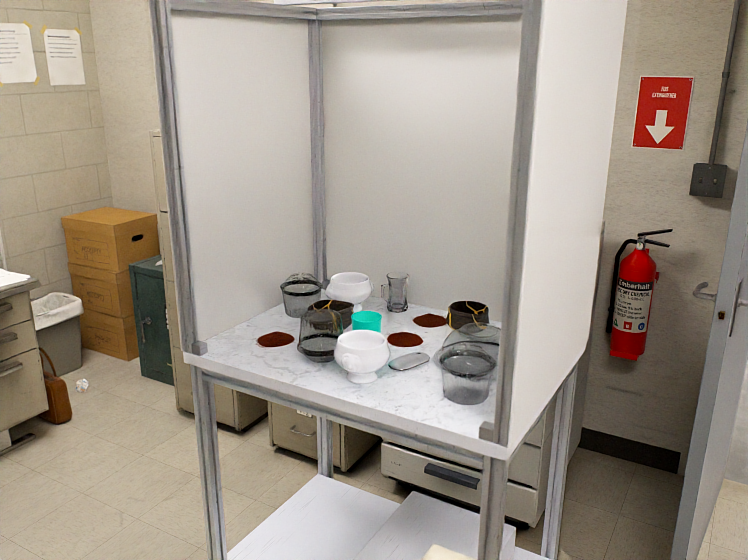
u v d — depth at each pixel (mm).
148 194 3853
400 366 1581
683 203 2455
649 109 2423
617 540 2365
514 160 1118
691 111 2360
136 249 3652
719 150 2350
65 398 3087
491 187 1785
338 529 2069
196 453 2876
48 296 3643
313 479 2313
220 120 1670
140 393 3386
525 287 1183
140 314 3434
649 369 2684
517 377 1234
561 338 1489
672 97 2375
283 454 2871
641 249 2485
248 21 1697
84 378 3541
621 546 2336
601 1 1307
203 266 1703
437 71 1774
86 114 3770
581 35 1225
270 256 1932
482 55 1702
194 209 1643
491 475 1335
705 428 1781
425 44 1771
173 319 2997
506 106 1706
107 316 3710
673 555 1927
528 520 2300
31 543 2344
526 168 1111
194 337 1679
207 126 1635
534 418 1422
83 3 3644
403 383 1526
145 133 3731
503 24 1654
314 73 1935
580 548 2326
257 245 1874
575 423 2676
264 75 1782
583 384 2690
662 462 2758
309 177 2033
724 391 1931
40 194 3606
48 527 2423
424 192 1891
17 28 3351
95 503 2554
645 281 2474
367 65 1874
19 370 2792
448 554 943
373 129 1920
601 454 2876
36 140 3536
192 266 1670
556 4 1071
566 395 1785
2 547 2325
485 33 1683
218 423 3111
